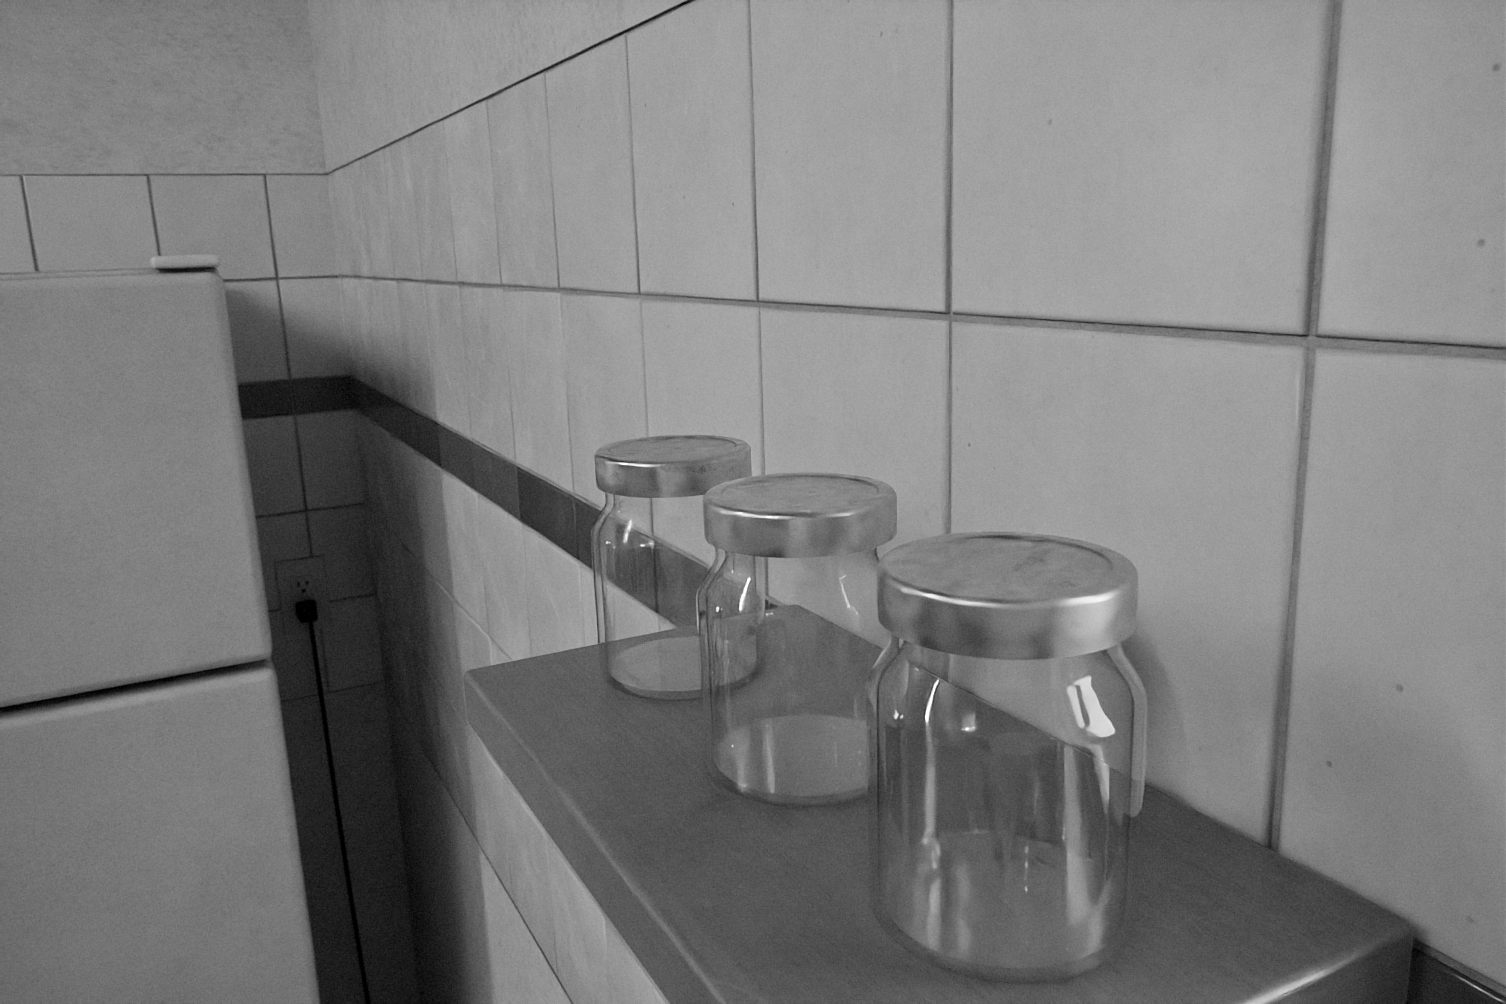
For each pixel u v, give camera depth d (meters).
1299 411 0.299
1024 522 0.400
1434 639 0.273
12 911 1.089
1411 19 0.259
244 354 1.679
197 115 1.596
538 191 0.826
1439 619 0.272
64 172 1.535
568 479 0.854
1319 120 0.282
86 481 1.053
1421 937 0.287
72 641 1.071
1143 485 0.349
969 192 0.403
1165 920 0.278
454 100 0.998
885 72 0.437
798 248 0.512
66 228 1.547
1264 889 0.290
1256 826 0.328
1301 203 0.289
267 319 1.685
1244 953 0.265
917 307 0.439
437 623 1.389
